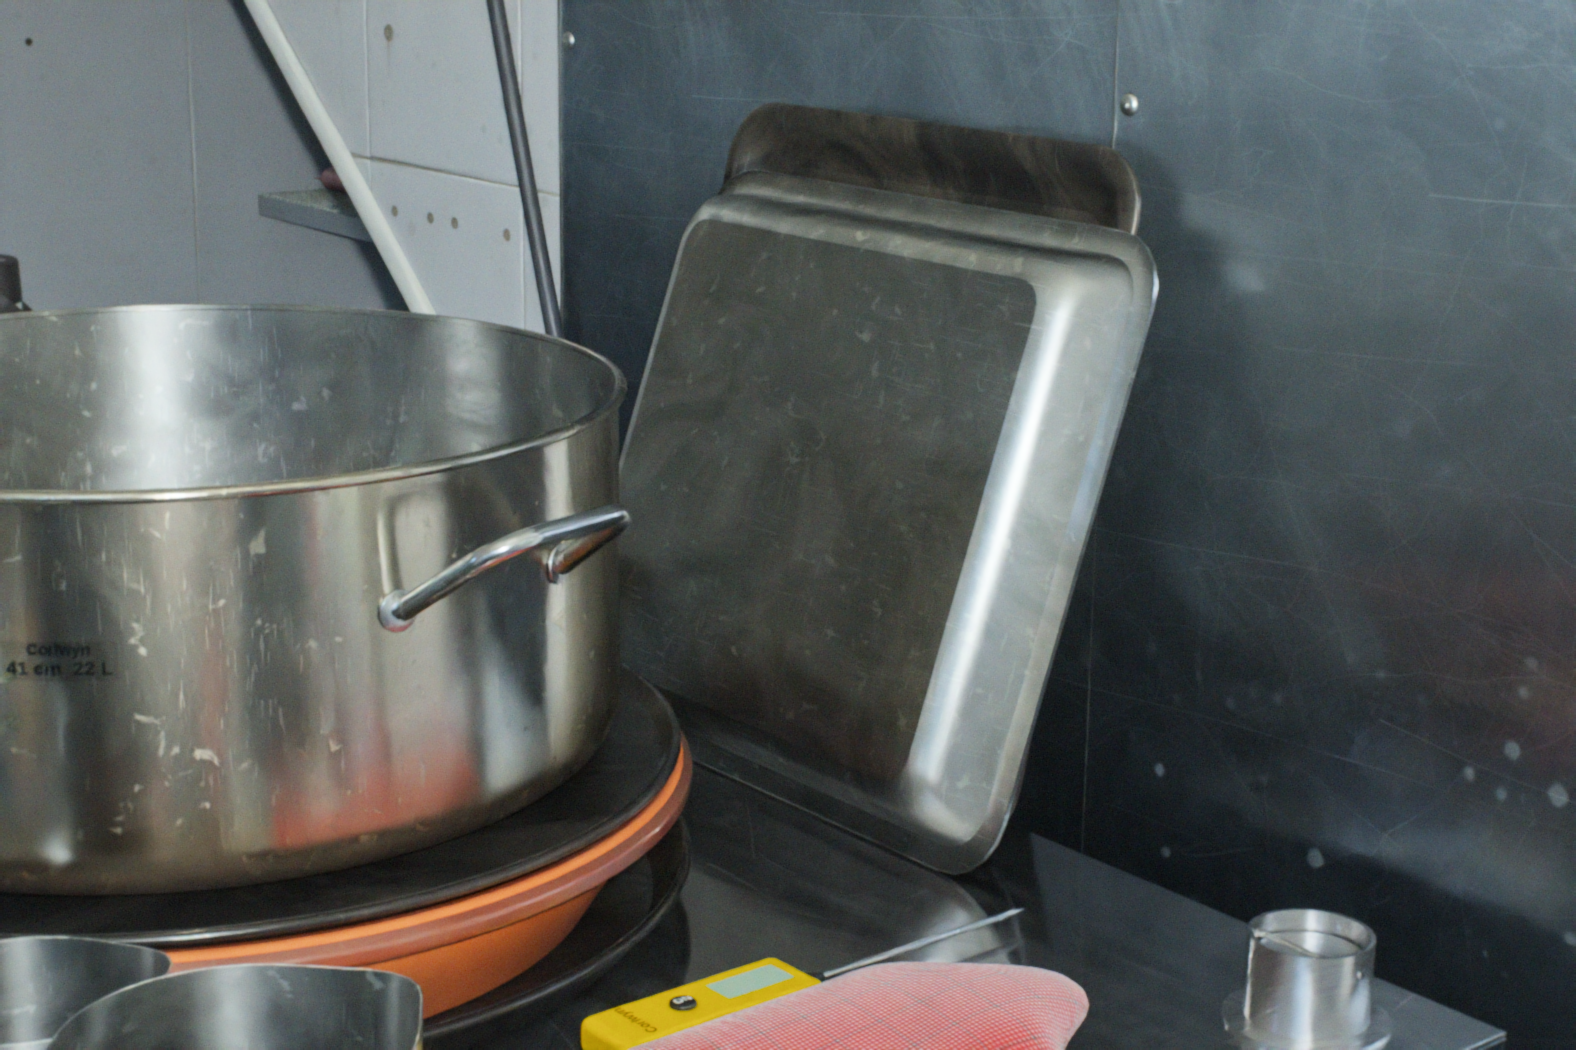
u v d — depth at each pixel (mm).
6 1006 947
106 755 1006
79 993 950
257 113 3095
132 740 1006
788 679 1332
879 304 1334
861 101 1448
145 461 1387
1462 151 1139
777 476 1368
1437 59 1142
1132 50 1283
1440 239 1155
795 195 1459
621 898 1237
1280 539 1254
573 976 1102
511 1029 1102
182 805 1016
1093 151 1293
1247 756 1292
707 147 1565
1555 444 1124
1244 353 1255
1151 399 1308
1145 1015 1129
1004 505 1250
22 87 2910
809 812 1356
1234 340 1259
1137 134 1289
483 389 1341
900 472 1300
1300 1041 1100
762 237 1413
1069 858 1303
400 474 1021
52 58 2925
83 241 2992
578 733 1143
